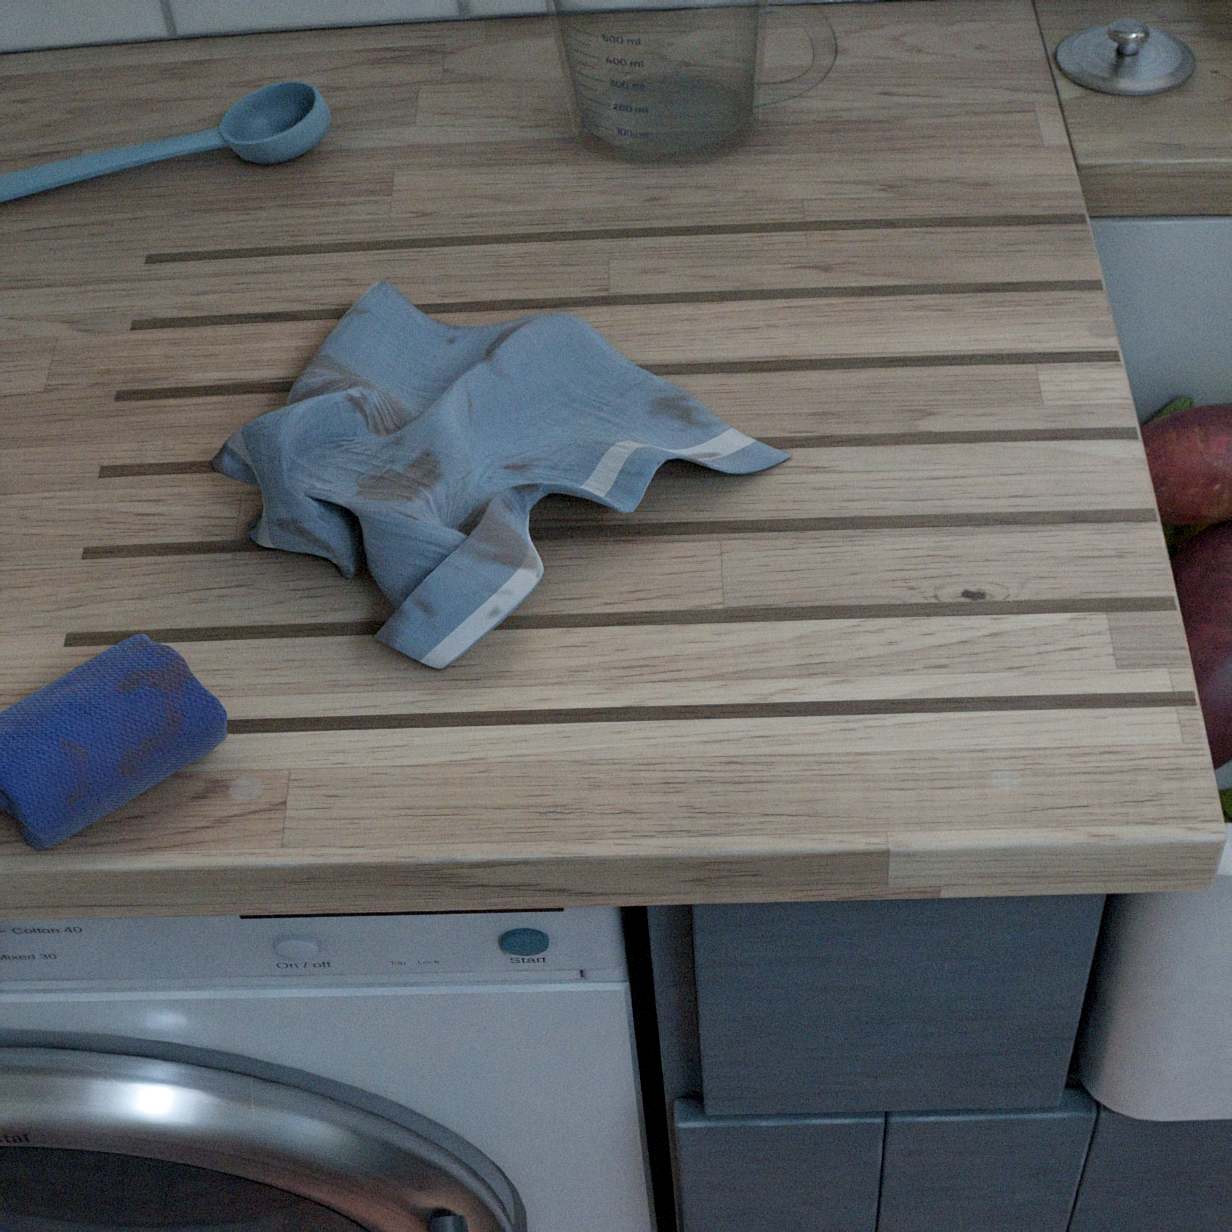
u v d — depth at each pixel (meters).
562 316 1.071
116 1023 1.150
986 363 1.052
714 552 0.993
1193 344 1.238
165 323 1.122
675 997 1.077
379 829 0.918
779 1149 1.165
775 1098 1.122
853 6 1.244
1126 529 0.980
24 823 0.899
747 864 0.902
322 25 1.273
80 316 1.133
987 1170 1.180
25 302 1.144
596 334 1.070
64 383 1.102
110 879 0.925
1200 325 1.226
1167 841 0.880
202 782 0.941
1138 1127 1.136
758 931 0.992
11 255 1.170
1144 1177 1.184
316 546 0.982
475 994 1.114
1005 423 1.027
